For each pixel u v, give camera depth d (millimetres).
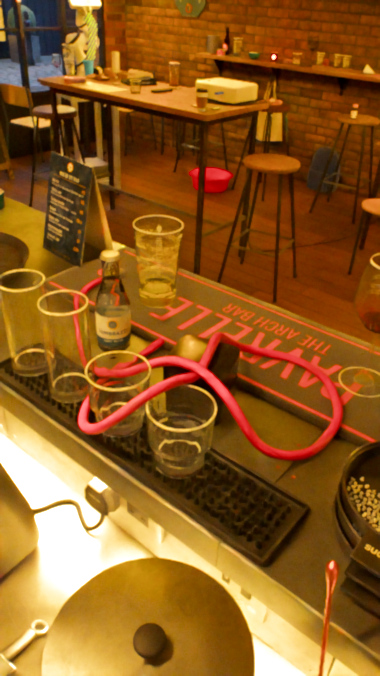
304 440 729
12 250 1179
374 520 553
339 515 588
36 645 673
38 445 897
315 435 738
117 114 4342
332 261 3745
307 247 3929
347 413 773
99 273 1108
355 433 739
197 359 721
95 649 505
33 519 759
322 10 4534
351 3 4371
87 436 698
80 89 3309
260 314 997
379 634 512
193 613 538
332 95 4768
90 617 531
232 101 3023
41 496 866
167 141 6181
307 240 4040
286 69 4940
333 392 792
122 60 6049
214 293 1057
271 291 3331
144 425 734
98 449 689
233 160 5713
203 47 5394
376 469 618
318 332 954
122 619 528
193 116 2854
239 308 1012
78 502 860
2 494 694
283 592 547
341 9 4436
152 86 3483
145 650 488
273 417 765
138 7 5693
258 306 1022
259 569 564
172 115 2989
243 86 3035
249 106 3054
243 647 516
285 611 559
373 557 498
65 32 5381
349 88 4651
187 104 3013
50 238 1182
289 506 617
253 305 1024
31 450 925
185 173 5333
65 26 5356
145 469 667
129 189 4843
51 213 1163
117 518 817
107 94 3183
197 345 749
